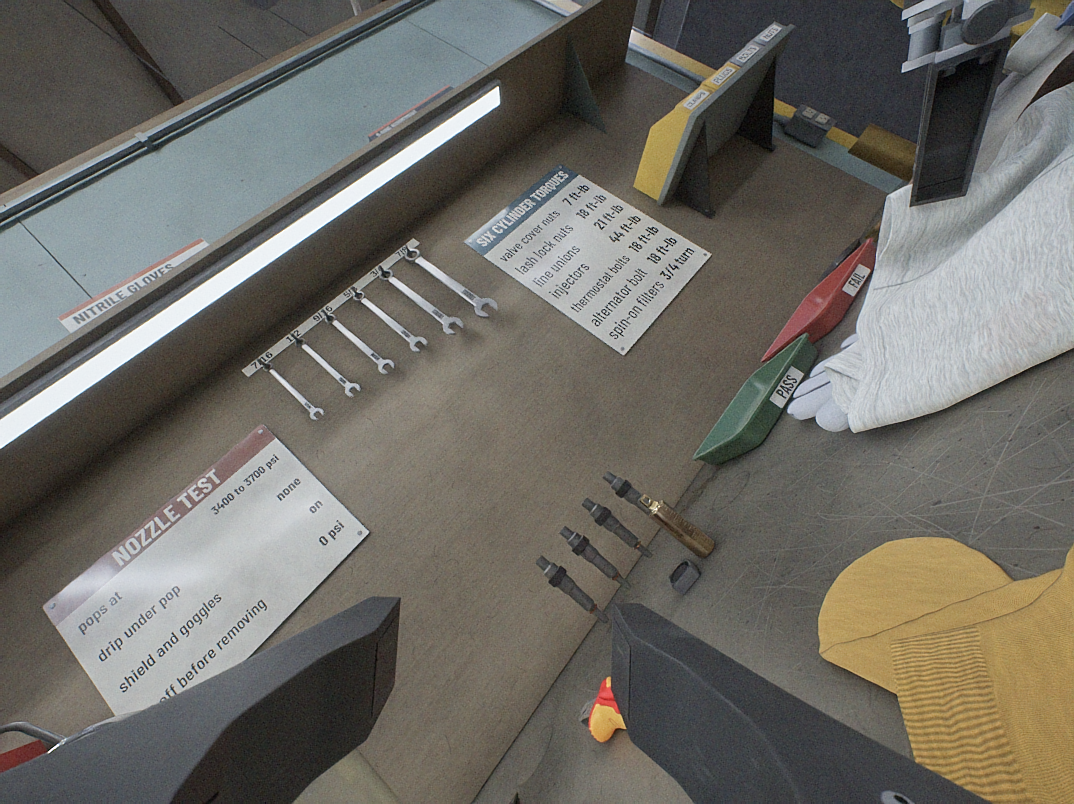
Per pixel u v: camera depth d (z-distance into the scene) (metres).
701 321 0.793
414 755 0.519
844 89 1.901
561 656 0.566
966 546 0.167
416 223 0.869
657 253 0.853
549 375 0.737
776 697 0.071
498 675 0.555
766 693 0.072
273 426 0.683
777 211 0.916
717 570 0.357
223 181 0.929
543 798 0.343
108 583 0.581
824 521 0.269
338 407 0.700
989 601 0.142
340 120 1.023
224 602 0.576
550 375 0.737
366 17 1.207
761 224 0.899
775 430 0.484
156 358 0.630
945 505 0.193
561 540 0.626
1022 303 0.198
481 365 0.741
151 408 0.675
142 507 0.626
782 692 0.073
